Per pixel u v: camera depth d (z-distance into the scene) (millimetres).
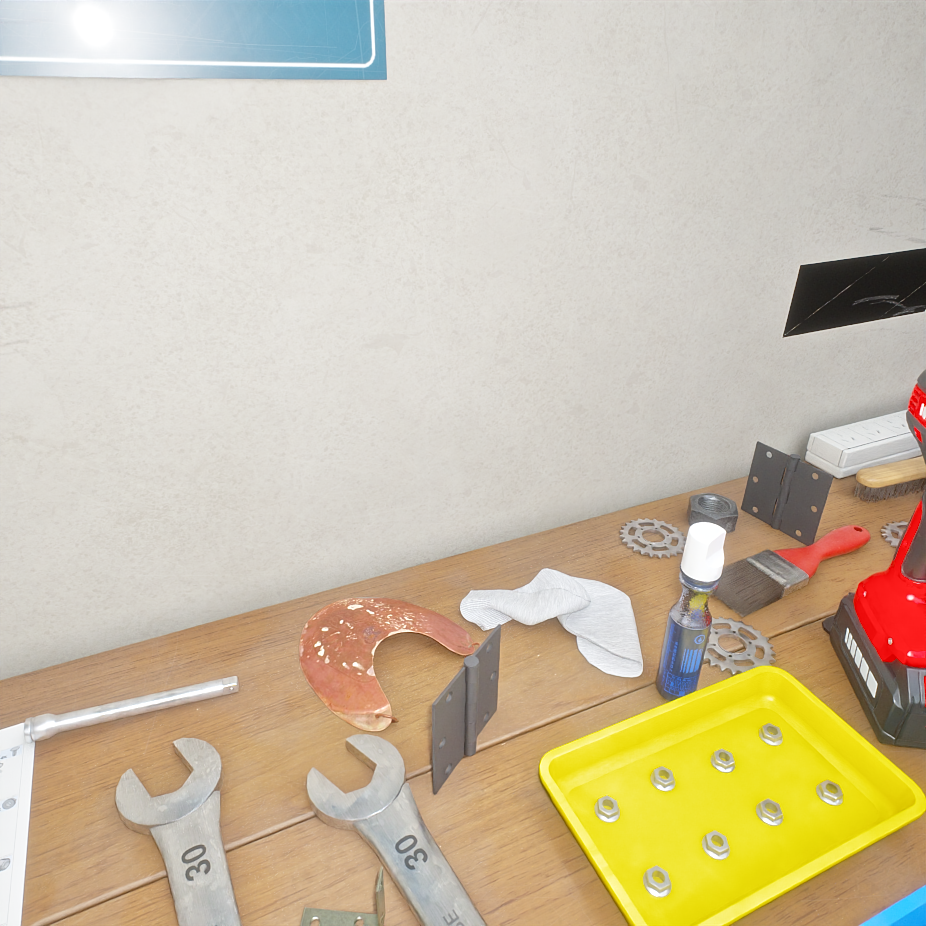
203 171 506
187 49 470
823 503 741
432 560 762
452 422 693
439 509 735
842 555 757
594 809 492
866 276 854
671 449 845
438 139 566
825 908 443
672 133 654
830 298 844
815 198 764
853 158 761
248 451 616
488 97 568
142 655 619
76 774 517
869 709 563
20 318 499
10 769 520
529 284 661
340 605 667
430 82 545
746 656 620
